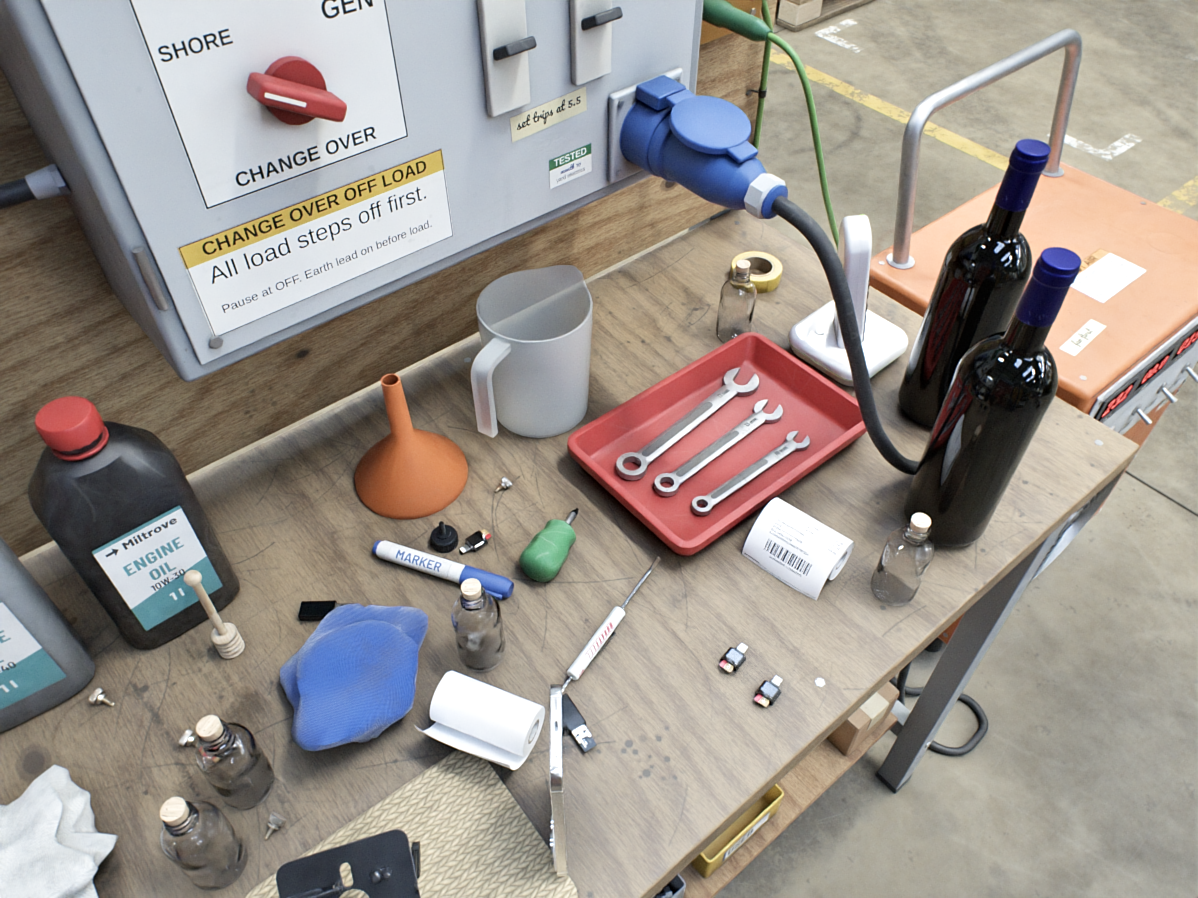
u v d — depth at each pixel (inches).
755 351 39.69
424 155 26.29
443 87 25.42
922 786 61.77
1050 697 66.29
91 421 24.79
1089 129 121.90
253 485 35.28
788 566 32.05
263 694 29.37
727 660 29.98
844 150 118.10
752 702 29.30
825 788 53.77
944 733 64.33
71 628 29.14
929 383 35.89
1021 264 31.77
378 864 22.97
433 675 29.86
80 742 28.28
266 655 30.32
